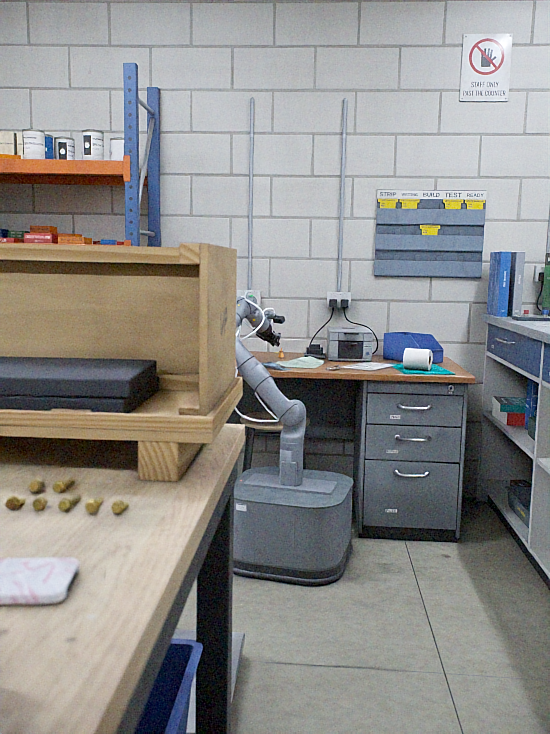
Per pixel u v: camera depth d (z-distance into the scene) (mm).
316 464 3668
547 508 2681
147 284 1353
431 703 1926
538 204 3419
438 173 3432
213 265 1060
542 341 2616
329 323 3565
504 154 3399
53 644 592
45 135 3275
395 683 2013
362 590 2578
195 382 1341
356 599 2508
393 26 3358
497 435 3542
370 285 3525
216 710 1415
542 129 3372
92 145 3143
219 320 1140
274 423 3092
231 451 1207
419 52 3365
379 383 2956
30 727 488
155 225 3502
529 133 3380
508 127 3383
